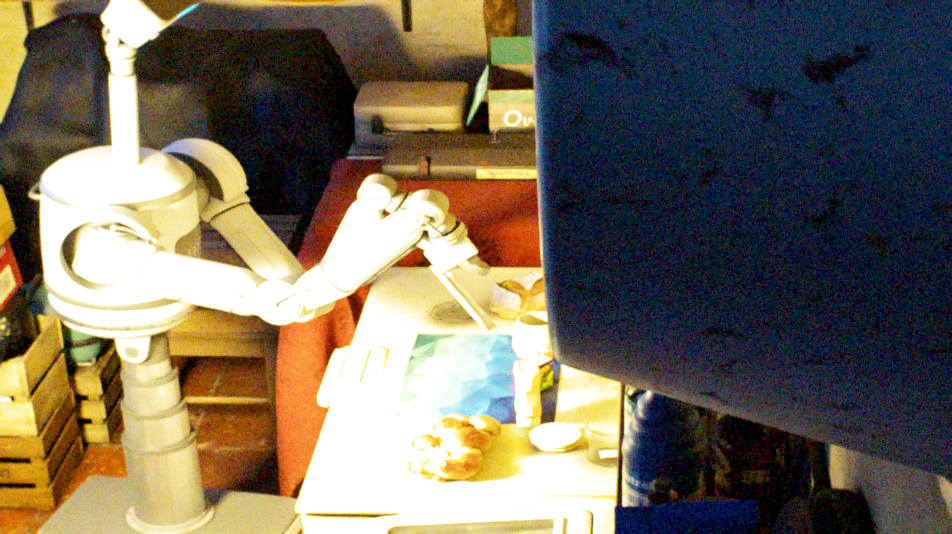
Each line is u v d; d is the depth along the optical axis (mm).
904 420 890
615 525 1708
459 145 4766
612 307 877
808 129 771
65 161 4022
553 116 804
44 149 5110
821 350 857
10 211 5216
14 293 5241
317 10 5734
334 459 3532
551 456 3520
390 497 3394
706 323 865
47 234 4022
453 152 4744
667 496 1819
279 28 5773
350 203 4626
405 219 3562
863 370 860
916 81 746
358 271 3621
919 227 784
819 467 1837
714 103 778
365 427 3644
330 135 5036
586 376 3822
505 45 5056
